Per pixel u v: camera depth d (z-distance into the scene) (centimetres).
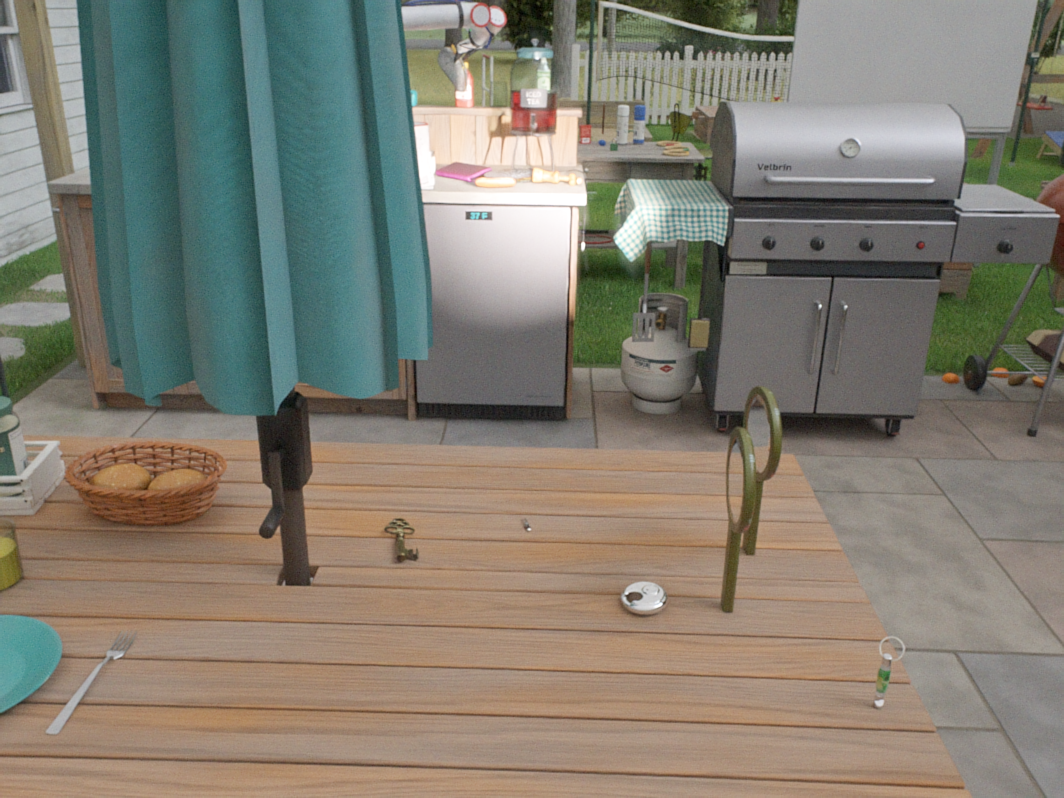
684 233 333.3
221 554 154.5
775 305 354.2
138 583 146.8
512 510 168.8
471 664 129.8
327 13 106.7
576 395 417.1
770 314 355.6
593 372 442.9
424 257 135.2
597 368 447.8
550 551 156.5
